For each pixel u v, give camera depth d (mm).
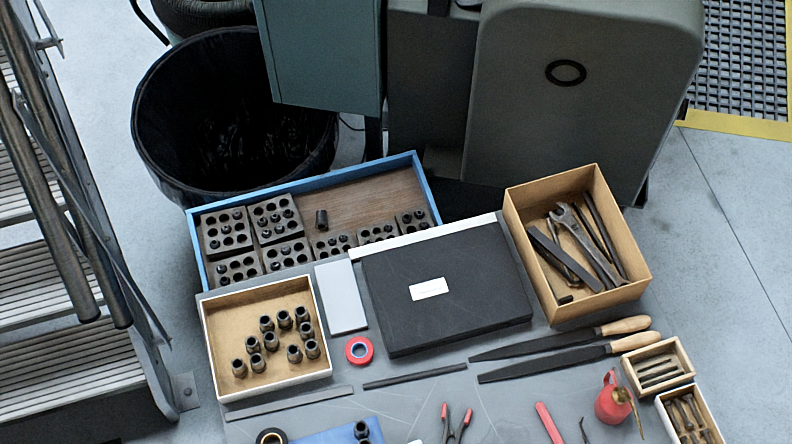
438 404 1709
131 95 3068
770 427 2564
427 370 1731
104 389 2368
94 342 2426
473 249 1811
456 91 2086
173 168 2387
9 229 2837
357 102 2149
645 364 1742
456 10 1873
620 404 1628
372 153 2415
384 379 1723
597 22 1646
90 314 1642
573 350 1746
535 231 1853
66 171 1647
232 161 2775
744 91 3082
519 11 1656
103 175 2927
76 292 1613
